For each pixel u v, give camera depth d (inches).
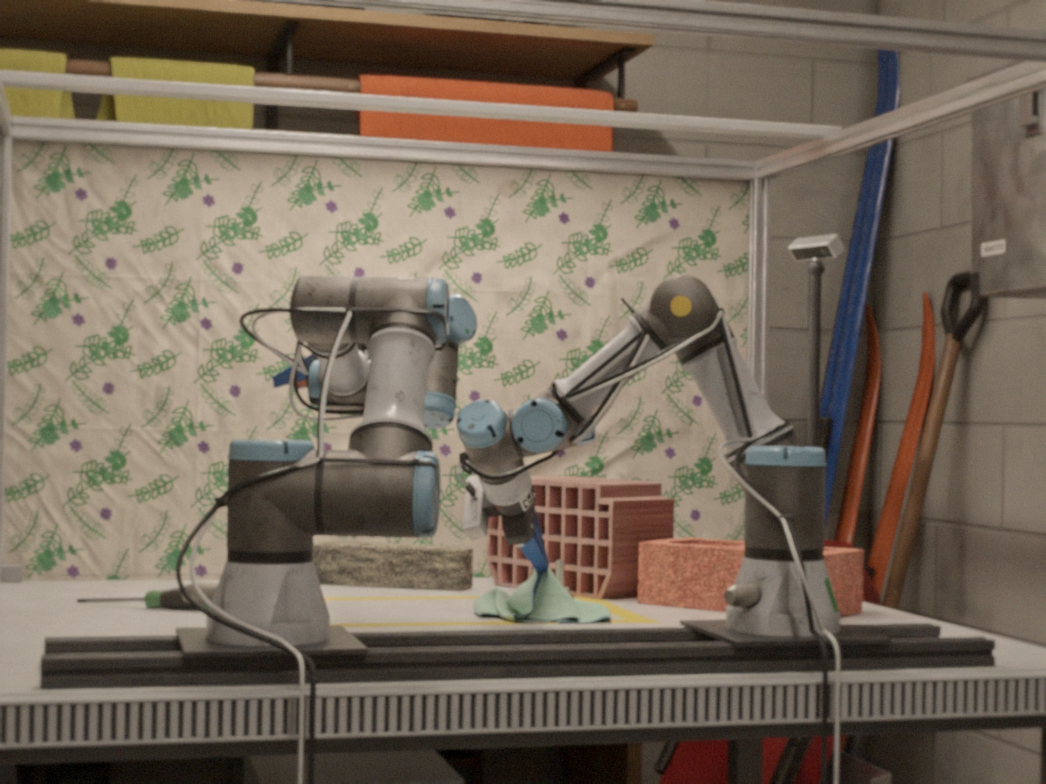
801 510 71.68
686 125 99.12
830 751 123.38
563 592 87.45
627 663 68.52
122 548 102.17
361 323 71.74
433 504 65.94
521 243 108.83
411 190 106.98
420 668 66.17
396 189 106.73
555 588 87.45
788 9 69.86
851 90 144.18
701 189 112.08
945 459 131.69
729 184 112.60
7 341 100.53
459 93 122.56
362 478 65.80
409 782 87.01
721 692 67.62
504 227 108.54
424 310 71.14
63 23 120.71
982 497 126.15
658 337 74.28
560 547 100.20
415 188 107.05
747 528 72.89
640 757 121.30
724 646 69.42
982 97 83.35
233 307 104.02
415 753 94.13
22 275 100.78
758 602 71.55
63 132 100.33
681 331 74.04
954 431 130.42
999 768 122.99
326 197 105.57
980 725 72.35
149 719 61.77
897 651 71.46
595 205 110.15
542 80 136.89
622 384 73.37
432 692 64.49
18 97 114.60
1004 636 122.73
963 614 128.49
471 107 95.75
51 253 101.22
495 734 66.78
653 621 86.47
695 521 111.79
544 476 104.82
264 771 88.71
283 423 104.76
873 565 132.79
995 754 123.57
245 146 103.13
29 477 100.79
